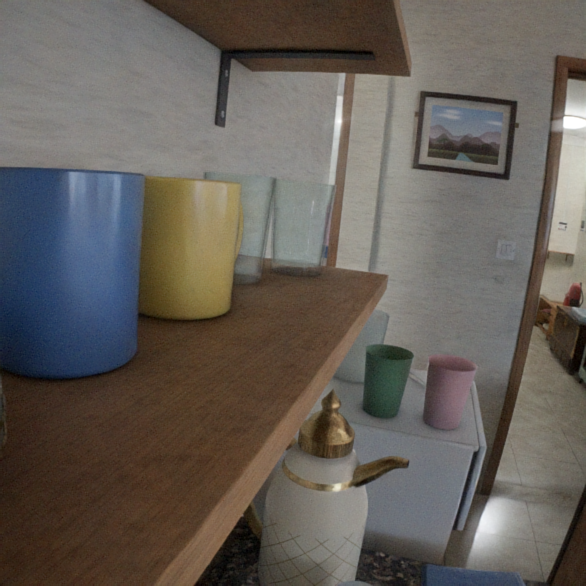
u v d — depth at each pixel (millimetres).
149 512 131
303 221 995
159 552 115
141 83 401
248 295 424
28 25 269
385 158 2153
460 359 750
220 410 201
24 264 192
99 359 217
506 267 2077
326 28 422
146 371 234
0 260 194
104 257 208
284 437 205
